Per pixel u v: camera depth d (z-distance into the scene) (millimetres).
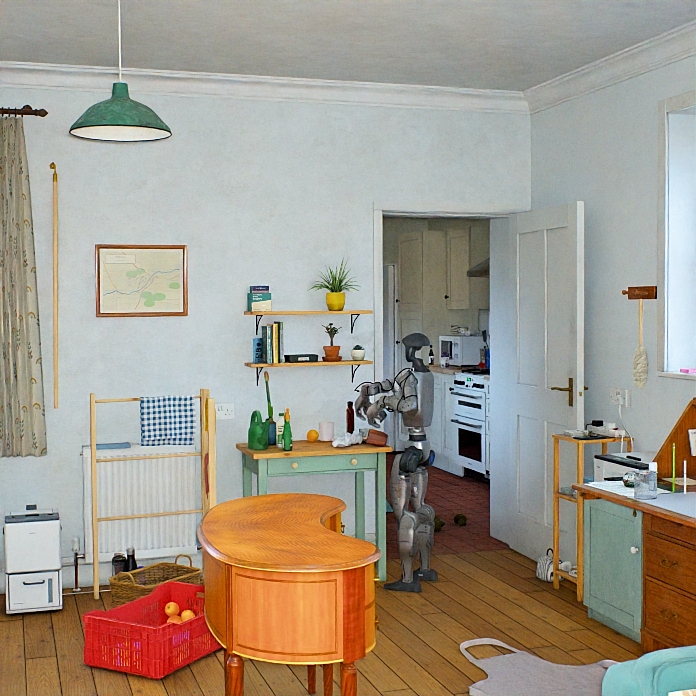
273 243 5800
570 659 4354
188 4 4277
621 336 5376
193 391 5697
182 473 5583
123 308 5558
